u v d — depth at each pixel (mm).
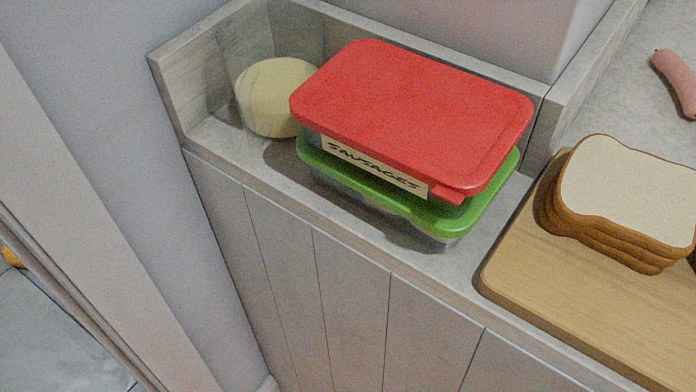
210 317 854
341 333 700
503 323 437
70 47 448
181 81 544
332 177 480
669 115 582
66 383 1335
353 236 498
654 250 412
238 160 556
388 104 448
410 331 558
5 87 400
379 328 606
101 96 495
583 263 440
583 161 462
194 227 709
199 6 544
